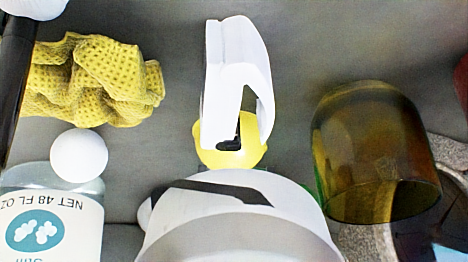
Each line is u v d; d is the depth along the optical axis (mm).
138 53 280
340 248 612
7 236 396
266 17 296
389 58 334
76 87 298
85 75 291
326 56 330
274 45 318
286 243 145
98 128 395
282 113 386
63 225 406
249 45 283
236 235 145
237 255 137
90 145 372
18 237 393
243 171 205
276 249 141
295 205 190
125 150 426
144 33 304
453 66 344
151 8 287
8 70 228
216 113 317
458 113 396
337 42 318
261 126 349
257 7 289
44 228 399
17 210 406
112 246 551
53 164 373
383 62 337
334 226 604
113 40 278
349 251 414
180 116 384
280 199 189
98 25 297
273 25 302
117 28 300
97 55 276
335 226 604
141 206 493
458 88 336
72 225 411
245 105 375
